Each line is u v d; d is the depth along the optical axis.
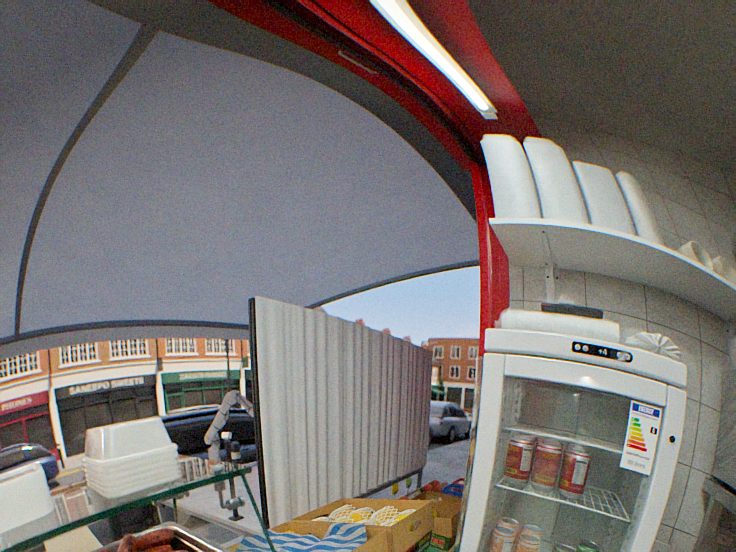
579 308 0.450
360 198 0.994
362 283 2.133
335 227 1.274
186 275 1.572
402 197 0.969
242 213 1.032
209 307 2.233
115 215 0.729
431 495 2.143
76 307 1.446
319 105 0.331
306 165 0.718
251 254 1.485
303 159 0.674
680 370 0.298
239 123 0.387
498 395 0.565
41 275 0.885
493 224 0.461
